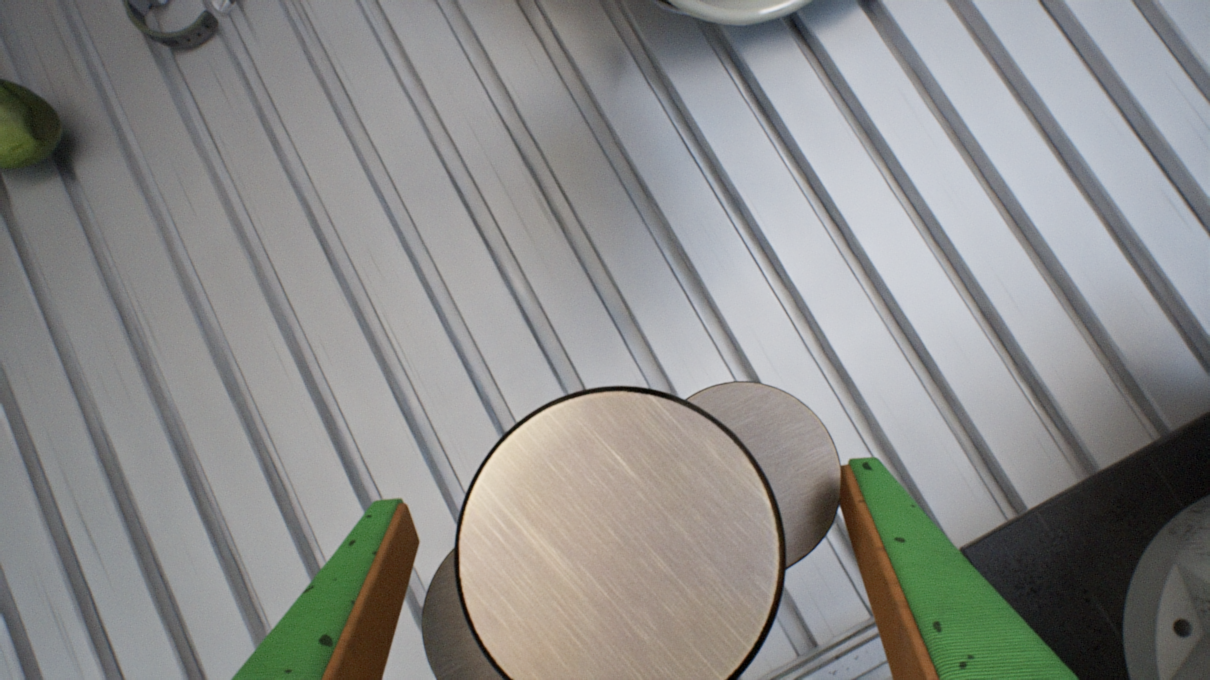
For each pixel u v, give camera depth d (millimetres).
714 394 117
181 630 394
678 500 90
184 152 424
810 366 377
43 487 410
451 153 423
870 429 382
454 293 398
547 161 405
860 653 327
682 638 87
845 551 374
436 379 392
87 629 390
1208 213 376
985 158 386
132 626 387
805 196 391
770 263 398
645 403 93
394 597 102
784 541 89
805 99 398
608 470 92
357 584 95
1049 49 390
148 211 421
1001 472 363
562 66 425
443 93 416
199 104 428
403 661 372
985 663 74
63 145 433
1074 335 368
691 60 406
